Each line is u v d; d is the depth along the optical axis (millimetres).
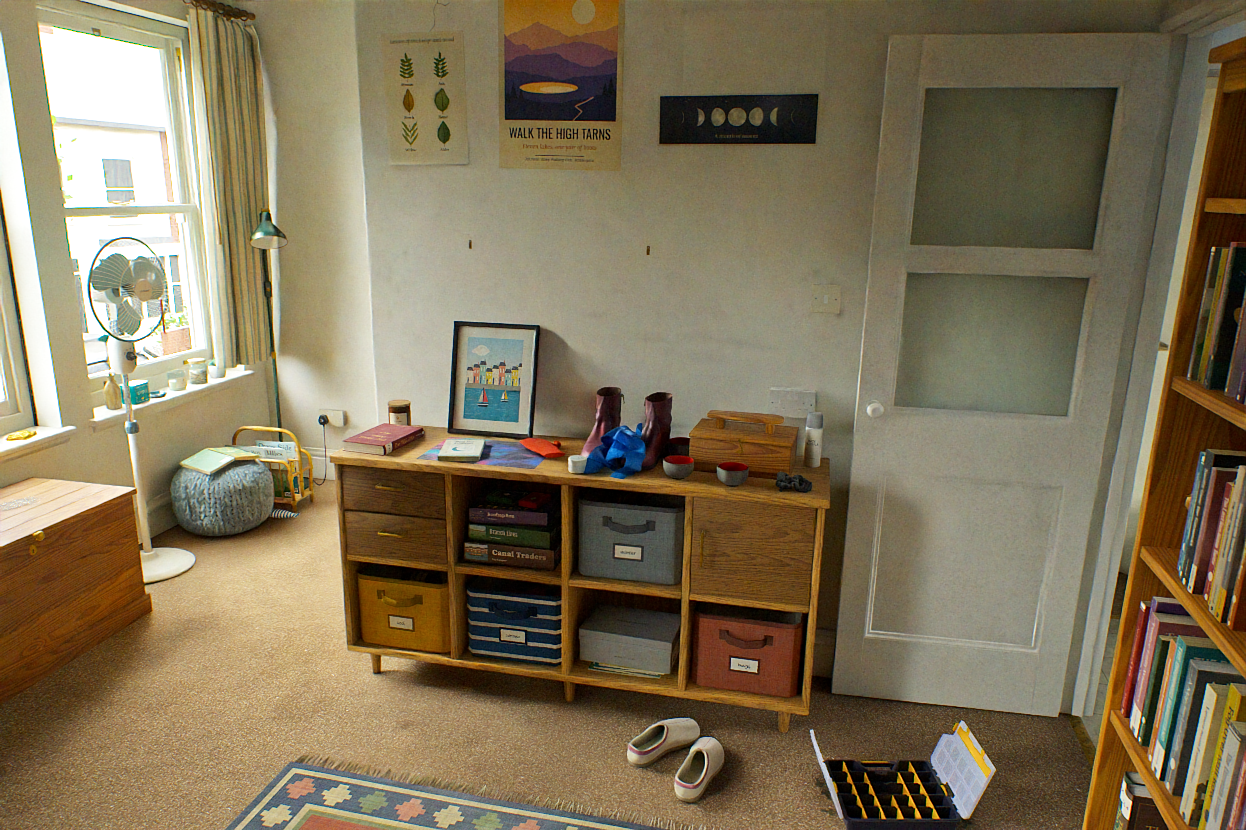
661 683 2722
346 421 4810
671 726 2590
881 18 2483
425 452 2779
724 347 2816
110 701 2788
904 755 2594
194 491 3927
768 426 2626
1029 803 2399
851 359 2738
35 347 3480
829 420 2801
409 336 3048
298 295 4682
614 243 2810
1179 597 1225
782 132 2613
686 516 2536
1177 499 1347
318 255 4598
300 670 2984
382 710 2767
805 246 2683
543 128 2765
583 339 2913
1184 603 1208
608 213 2790
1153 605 1360
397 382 3103
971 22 2436
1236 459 1171
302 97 4400
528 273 2897
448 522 2714
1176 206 2396
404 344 3060
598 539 2651
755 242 2713
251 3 4336
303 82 4380
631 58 2657
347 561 2835
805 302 2725
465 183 2867
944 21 2450
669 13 2602
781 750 2606
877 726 2732
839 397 2775
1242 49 1121
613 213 2786
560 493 2884
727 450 2601
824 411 2797
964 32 2446
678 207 2737
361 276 4574
